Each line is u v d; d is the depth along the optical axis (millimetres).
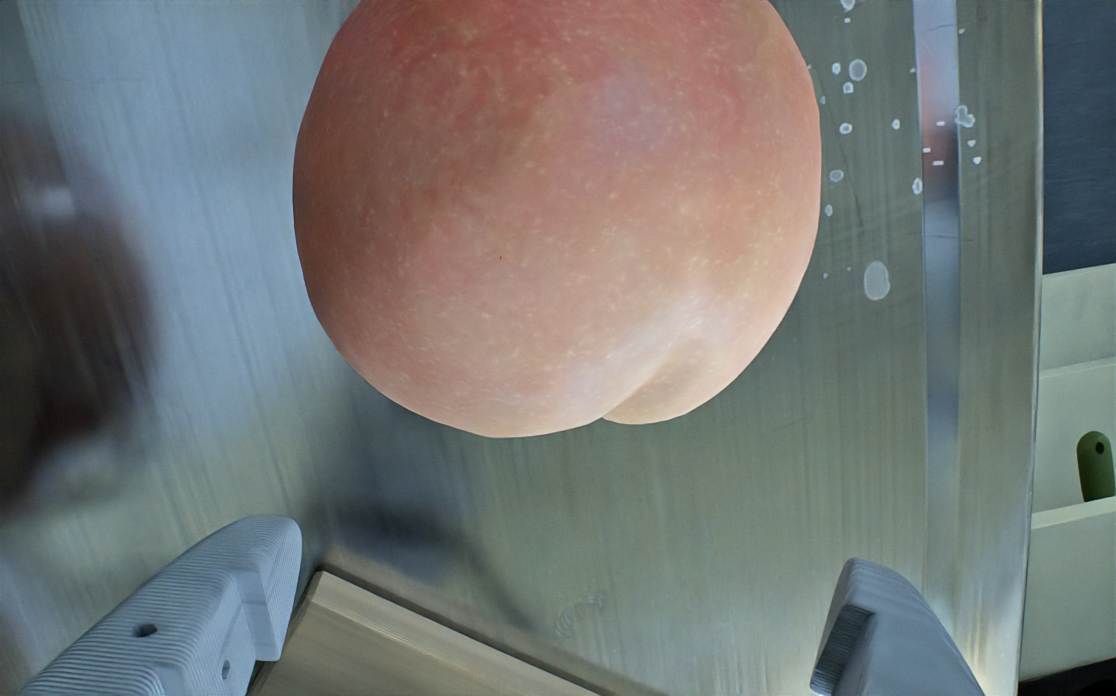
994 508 192
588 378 104
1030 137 165
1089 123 1064
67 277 165
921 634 59
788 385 183
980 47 158
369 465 183
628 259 96
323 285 110
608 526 191
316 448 181
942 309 178
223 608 59
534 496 188
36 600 188
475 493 186
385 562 190
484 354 101
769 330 117
